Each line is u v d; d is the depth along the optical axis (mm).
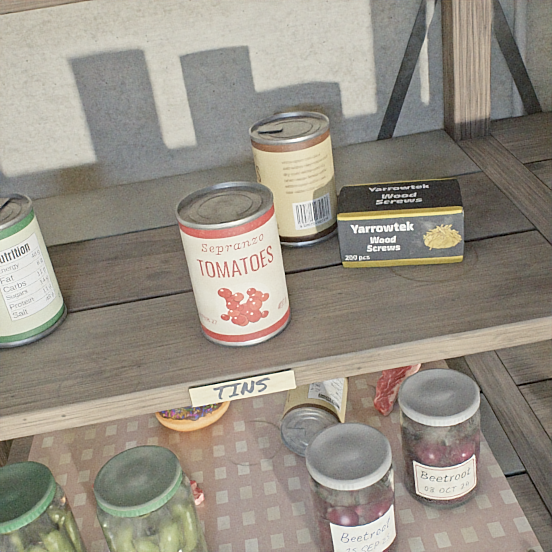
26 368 613
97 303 688
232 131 943
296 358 576
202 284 579
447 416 758
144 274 724
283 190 700
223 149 953
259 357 583
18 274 617
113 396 566
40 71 878
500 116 976
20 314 631
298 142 676
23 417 563
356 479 702
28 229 617
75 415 567
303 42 900
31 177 939
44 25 854
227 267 562
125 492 702
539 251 663
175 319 647
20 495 717
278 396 1024
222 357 590
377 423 952
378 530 737
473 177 812
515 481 842
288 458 920
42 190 949
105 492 705
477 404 773
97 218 852
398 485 859
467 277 642
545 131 896
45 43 864
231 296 574
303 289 661
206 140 944
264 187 591
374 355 574
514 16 902
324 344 586
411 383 811
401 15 899
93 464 957
